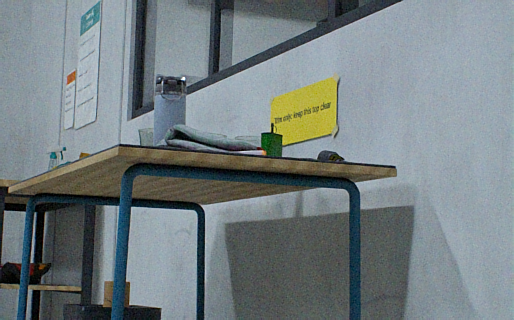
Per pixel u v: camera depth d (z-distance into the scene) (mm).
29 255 3077
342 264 2637
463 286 2151
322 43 2830
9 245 6564
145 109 4360
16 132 6638
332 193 2714
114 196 3167
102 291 4699
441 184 2252
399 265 2386
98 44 5057
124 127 4558
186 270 3698
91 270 4756
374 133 2534
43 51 6301
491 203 2083
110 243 4633
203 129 3639
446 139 2246
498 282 2044
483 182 2112
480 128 2135
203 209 3302
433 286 2252
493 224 2072
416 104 2368
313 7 7532
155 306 3989
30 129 6502
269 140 2794
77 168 2383
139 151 2098
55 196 3120
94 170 2396
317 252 2770
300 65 2948
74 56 5535
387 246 2441
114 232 4579
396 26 2474
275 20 7406
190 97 3788
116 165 2272
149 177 2524
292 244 2914
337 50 2745
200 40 7173
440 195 2252
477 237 2118
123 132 4567
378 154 2510
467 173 2166
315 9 7537
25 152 6600
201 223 3291
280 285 2968
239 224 3278
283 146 3016
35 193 3146
